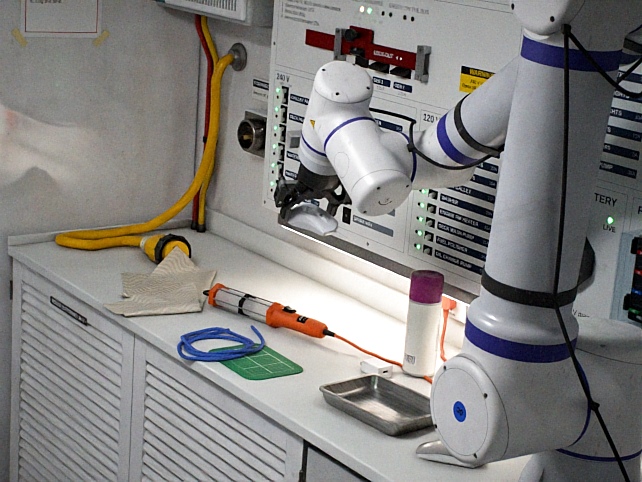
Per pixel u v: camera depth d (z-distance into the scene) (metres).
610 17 1.736
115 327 2.941
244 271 3.253
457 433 1.940
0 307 3.401
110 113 3.444
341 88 2.225
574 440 1.978
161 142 3.554
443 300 2.773
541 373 1.880
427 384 2.604
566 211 1.816
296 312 2.976
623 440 2.013
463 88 2.550
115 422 2.999
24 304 3.337
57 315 3.191
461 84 2.553
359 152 2.193
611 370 1.978
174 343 2.729
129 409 2.925
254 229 3.409
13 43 3.245
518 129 1.811
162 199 3.600
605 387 1.973
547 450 1.976
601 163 2.293
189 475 2.757
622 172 2.258
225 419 2.611
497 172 2.498
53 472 3.286
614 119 2.261
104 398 3.042
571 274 1.862
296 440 2.414
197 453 2.711
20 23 3.242
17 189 3.346
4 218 3.345
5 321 3.419
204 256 3.354
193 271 3.206
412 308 2.607
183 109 3.568
